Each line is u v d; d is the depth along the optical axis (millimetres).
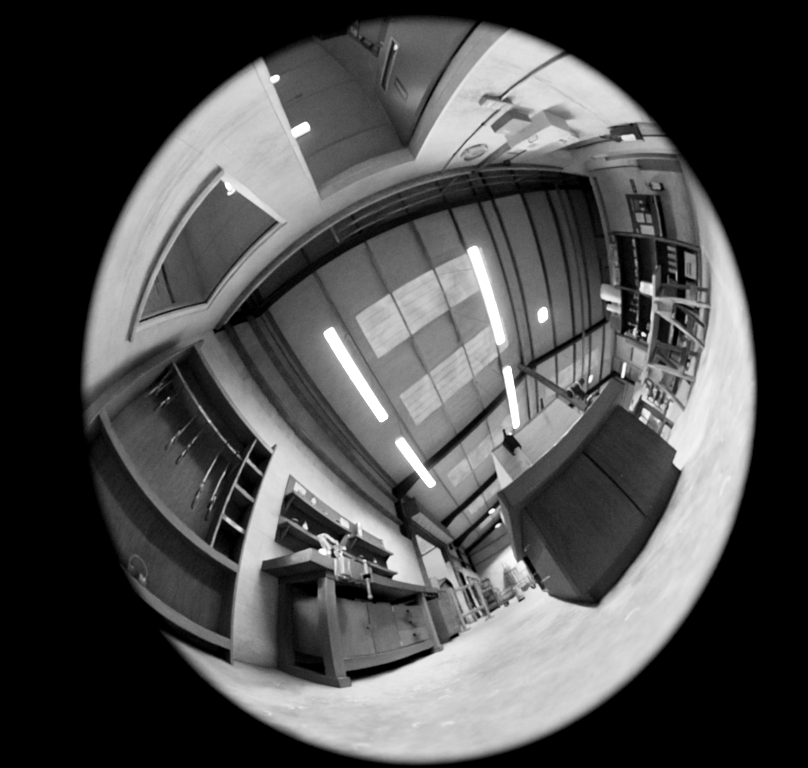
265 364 2533
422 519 4827
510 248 4595
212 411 1107
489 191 3723
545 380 5229
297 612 703
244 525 845
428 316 4428
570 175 3063
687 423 428
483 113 499
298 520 1578
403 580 2587
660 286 762
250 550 857
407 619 1188
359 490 3456
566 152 1052
